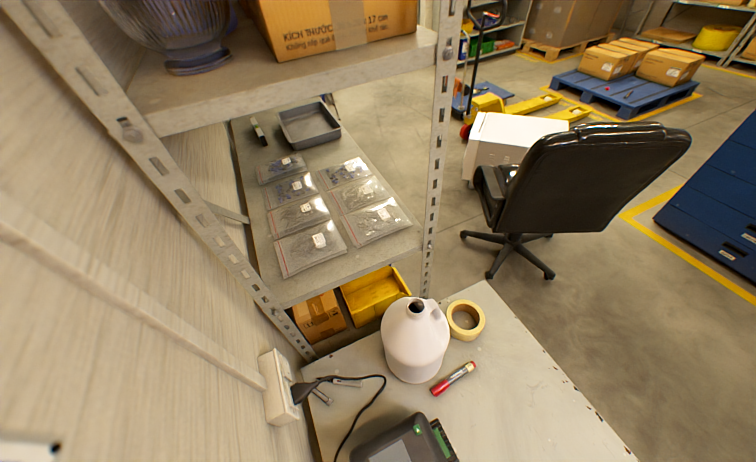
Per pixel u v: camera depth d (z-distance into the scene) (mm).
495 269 1733
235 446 356
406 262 1929
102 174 304
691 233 1775
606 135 915
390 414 680
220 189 770
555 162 1005
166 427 256
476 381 712
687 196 1728
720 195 1592
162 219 395
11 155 210
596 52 3169
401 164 2691
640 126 910
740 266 1622
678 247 1829
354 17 387
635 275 1723
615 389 1340
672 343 1452
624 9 4594
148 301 279
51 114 265
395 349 588
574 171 1045
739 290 1607
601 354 1446
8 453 144
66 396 183
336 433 664
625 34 4545
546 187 1133
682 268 1728
